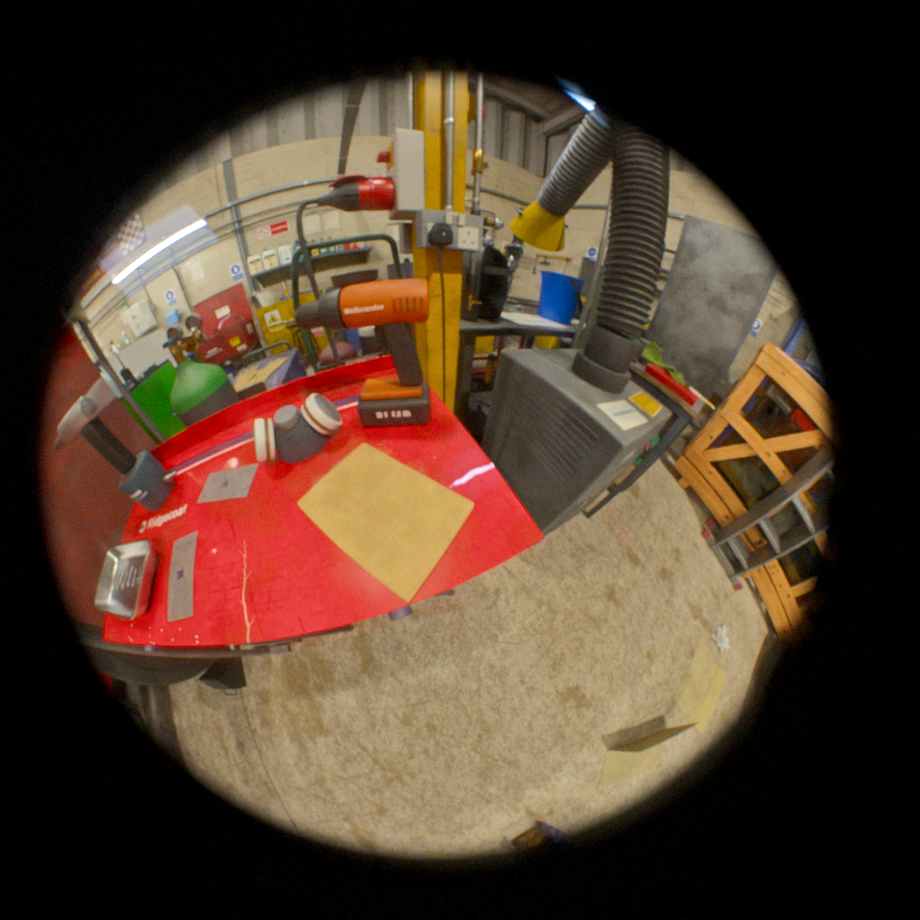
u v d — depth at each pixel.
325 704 0.491
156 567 0.159
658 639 0.550
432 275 0.384
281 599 0.183
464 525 0.254
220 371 0.388
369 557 0.222
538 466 0.627
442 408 0.409
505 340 2.650
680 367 0.616
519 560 0.953
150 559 0.145
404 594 0.197
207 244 0.861
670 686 0.346
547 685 0.551
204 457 0.329
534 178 1.360
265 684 0.487
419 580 0.207
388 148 0.136
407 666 0.647
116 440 0.134
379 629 0.748
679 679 0.346
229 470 0.303
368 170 1.032
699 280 0.309
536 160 1.081
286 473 0.303
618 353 0.395
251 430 0.382
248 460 0.322
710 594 0.585
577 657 0.611
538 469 0.631
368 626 0.753
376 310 0.220
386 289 0.205
